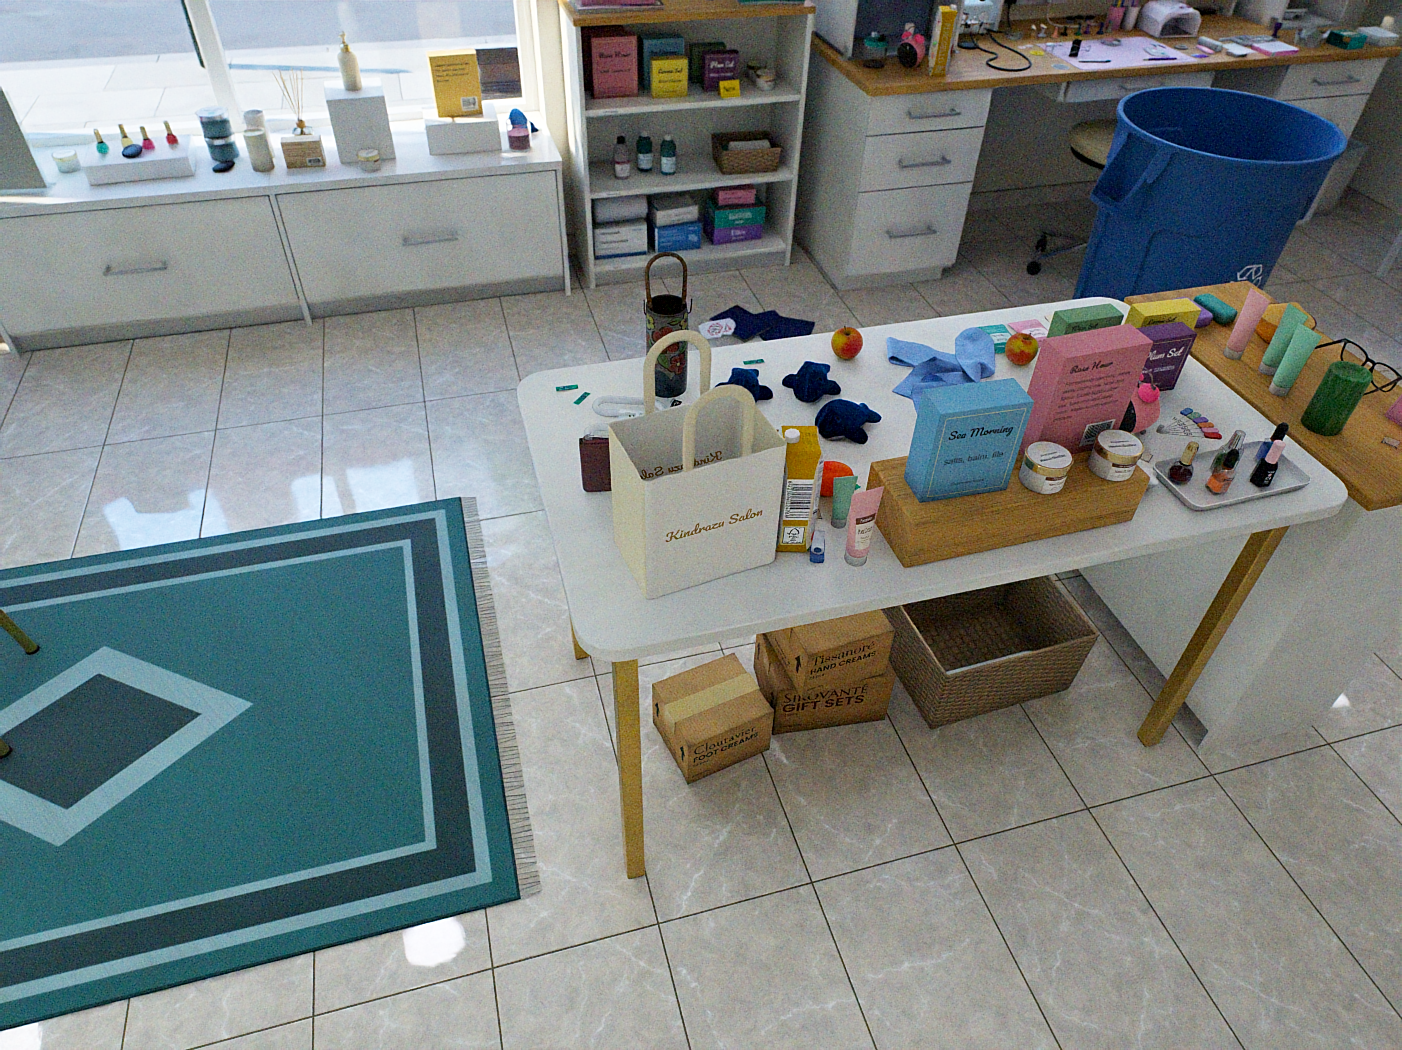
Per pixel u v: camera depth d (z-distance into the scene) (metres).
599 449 1.457
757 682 2.180
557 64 3.259
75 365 3.068
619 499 1.336
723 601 1.346
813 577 1.386
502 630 2.278
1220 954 1.742
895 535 1.408
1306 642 1.845
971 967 1.713
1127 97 2.893
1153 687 2.197
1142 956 1.735
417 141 3.229
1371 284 3.691
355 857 1.836
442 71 3.037
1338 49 3.398
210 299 3.127
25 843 1.841
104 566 2.398
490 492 2.652
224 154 3.051
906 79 3.037
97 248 2.928
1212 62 3.254
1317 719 2.112
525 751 2.028
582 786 1.969
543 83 3.287
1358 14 4.003
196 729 2.044
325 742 2.027
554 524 1.457
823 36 3.313
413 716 2.082
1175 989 1.693
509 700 2.126
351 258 3.166
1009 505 1.379
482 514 2.583
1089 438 1.457
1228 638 1.934
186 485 2.643
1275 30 3.464
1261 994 1.690
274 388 2.999
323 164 3.048
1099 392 1.394
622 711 1.457
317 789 1.943
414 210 3.119
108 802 1.911
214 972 1.671
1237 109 2.980
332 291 3.223
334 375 3.061
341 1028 1.613
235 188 2.918
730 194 3.534
